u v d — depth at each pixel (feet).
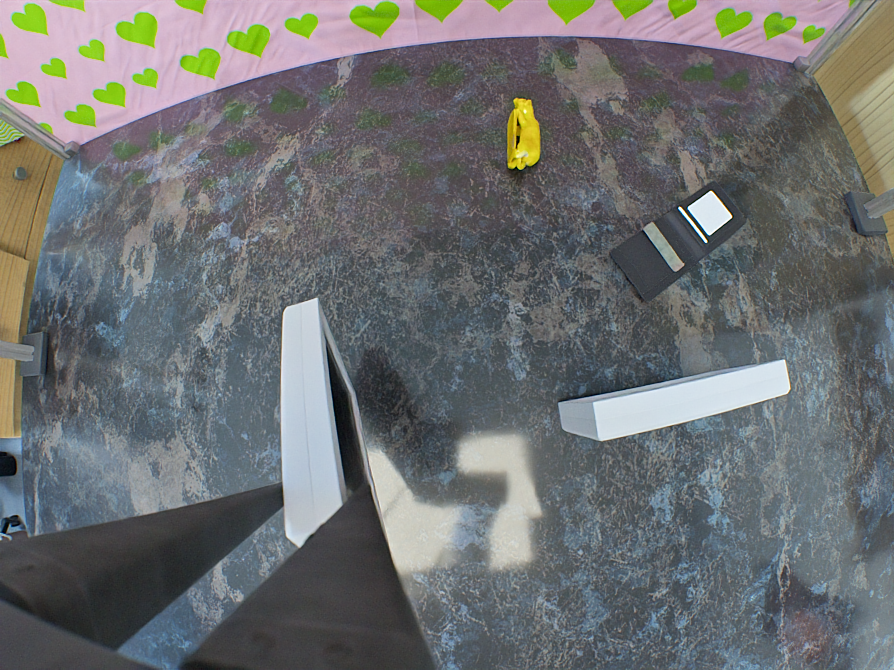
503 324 1.145
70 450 1.168
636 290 1.136
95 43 0.981
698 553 0.972
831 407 1.009
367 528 0.334
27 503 1.139
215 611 1.030
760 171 1.186
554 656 0.947
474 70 1.334
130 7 0.902
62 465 1.159
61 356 1.247
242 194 1.299
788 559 0.929
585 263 1.163
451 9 1.217
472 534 1.041
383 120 1.312
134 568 0.216
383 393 1.132
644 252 1.133
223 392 1.166
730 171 1.192
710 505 0.997
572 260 1.167
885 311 1.045
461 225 1.211
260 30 1.182
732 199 1.171
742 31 1.184
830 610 0.864
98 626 0.167
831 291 1.082
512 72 1.322
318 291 1.204
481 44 1.361
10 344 1.104
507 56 1.340
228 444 1.134
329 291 1.201
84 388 1.211
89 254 1.325
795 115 1.227
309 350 0.710
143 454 1.146
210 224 1.287
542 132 1.260
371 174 1.270
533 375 1.113
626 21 1.244
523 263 1.175
